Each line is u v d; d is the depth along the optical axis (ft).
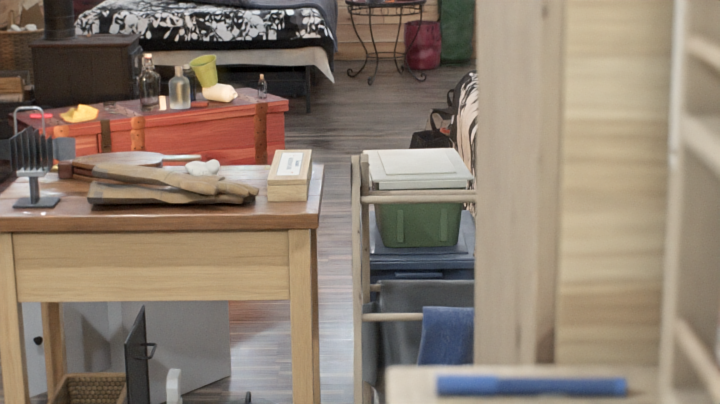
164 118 17.809
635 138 3.321
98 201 9.307
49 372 10.901
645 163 3.337
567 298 3.427
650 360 3.469
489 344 4.708
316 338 10.817
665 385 2.290
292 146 23.831
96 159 10.295
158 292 9.464
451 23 32.356
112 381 10.780
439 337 8.570
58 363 10.880
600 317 3.440
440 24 32.530
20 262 9.412
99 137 17.396
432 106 27.419
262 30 26.183
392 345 9.280
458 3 32.328
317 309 10.756
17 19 28.119
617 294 3.424
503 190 4.173
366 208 8.806
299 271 9.386
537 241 3.390
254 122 18.556
